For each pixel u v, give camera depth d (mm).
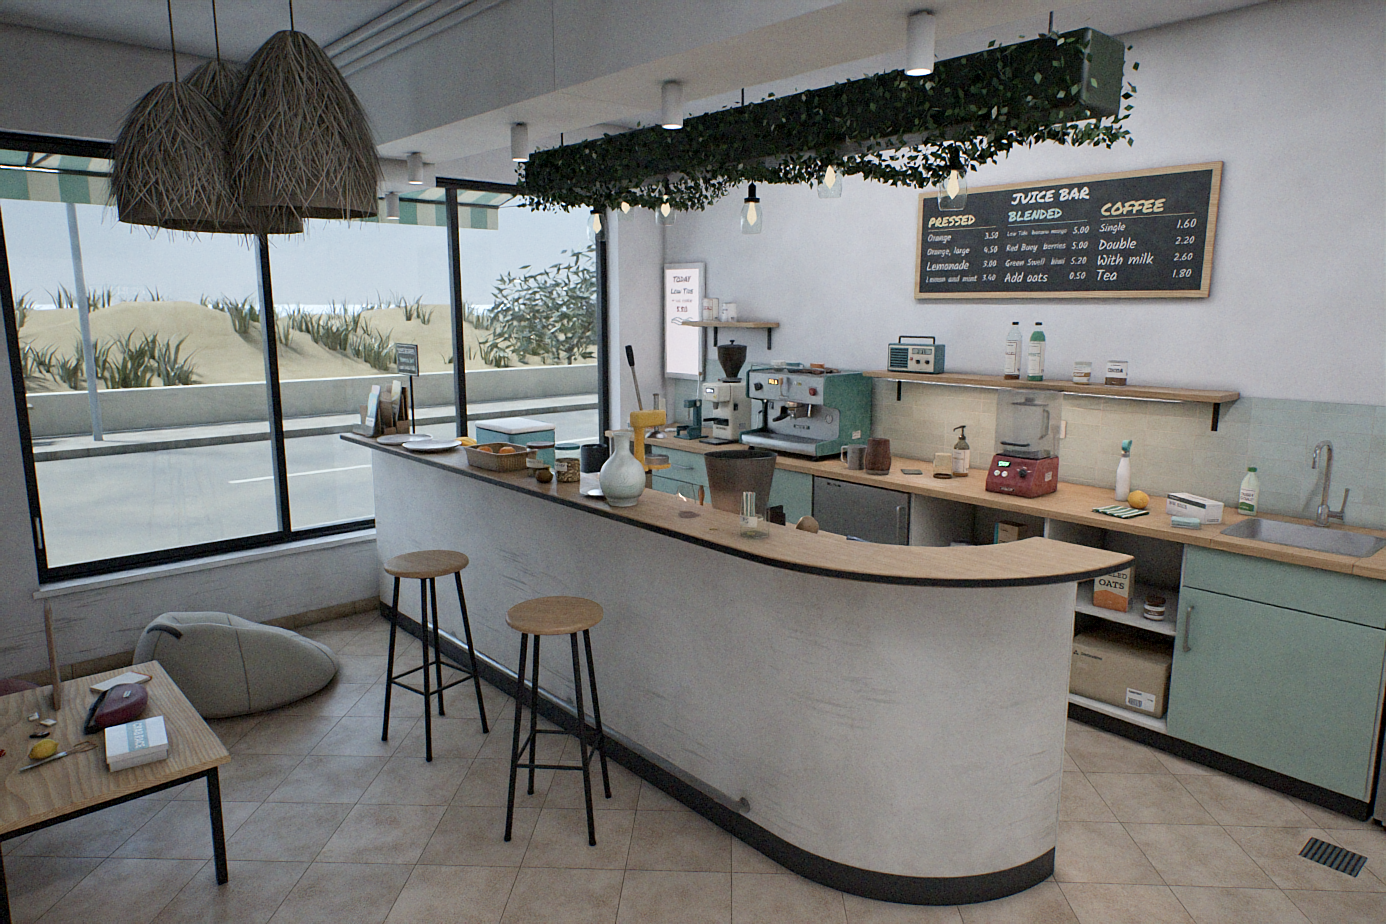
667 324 6215
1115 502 3815
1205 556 3274
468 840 2934
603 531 3319
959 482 4234
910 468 4589
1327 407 3440
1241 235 3594
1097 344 4066
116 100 4011
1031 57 2613
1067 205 4068
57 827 3014
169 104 2796
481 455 3747
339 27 3749
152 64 4083
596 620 2871
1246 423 3650
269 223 3141
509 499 3811
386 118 3811
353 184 2929
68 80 3889
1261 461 3626
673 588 3049
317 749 3529
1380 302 3290
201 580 4501
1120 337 3987
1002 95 2692
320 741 3593
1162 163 3779
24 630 4040
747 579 2771
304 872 2772
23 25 3753
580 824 3022
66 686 3120
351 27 3748
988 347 4467
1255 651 3187
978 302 4479
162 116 2763
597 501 3140
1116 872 2777
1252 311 3595
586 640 3025
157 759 2613
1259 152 3516
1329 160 3354
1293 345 3505
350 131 2895
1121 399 4007
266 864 2812
